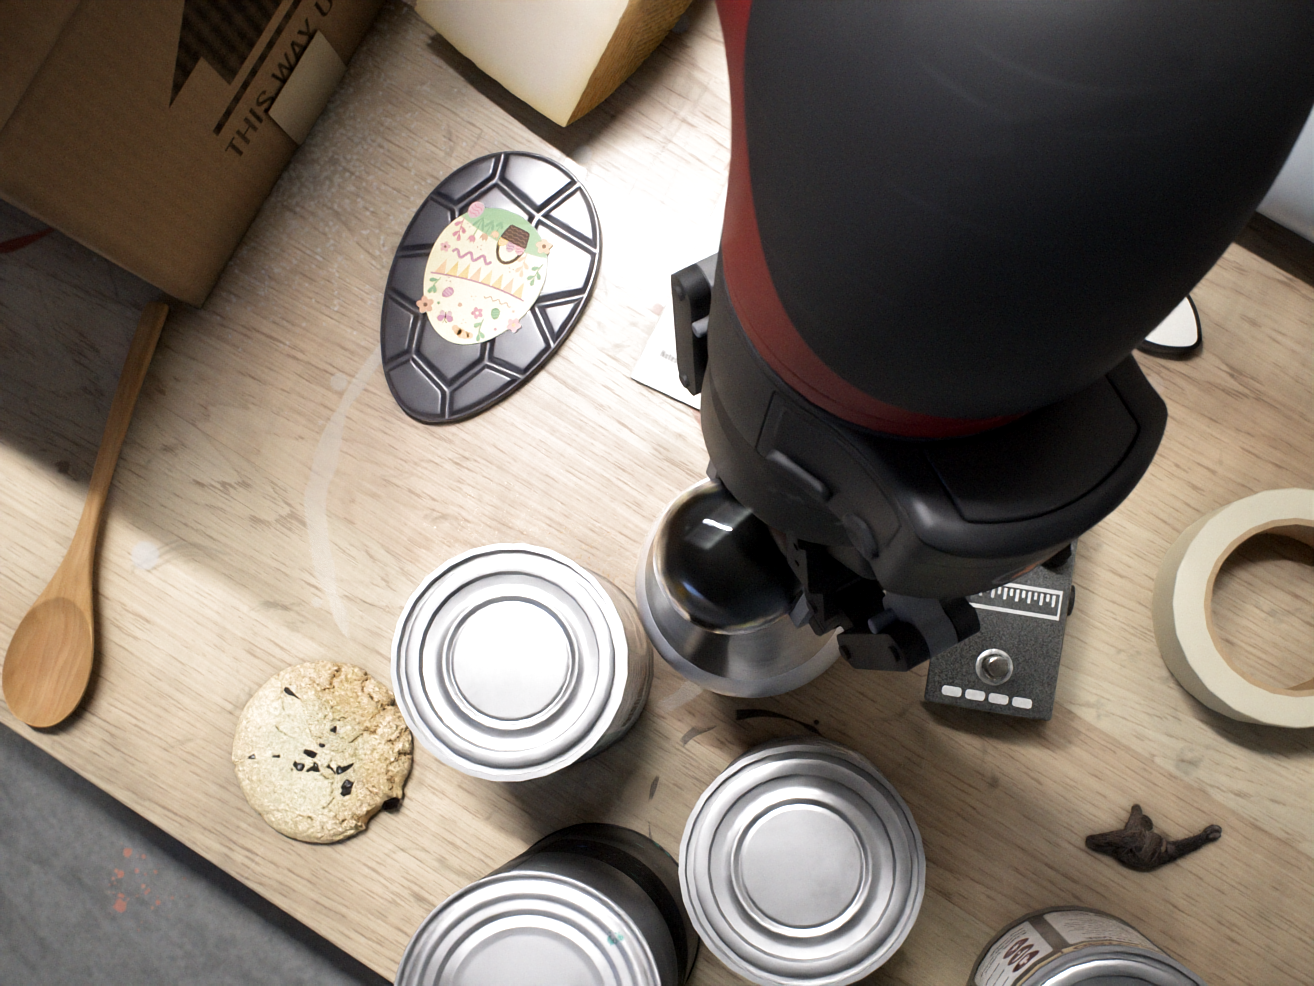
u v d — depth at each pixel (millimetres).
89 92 657
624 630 711
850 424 337
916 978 788
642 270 833
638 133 840
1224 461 801
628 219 836
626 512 821
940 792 796
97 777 829
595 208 834
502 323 825
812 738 798
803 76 249
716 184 834
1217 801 785
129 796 827
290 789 805
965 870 791
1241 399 803
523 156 834
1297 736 785
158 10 670
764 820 689
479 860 810
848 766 689
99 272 856
